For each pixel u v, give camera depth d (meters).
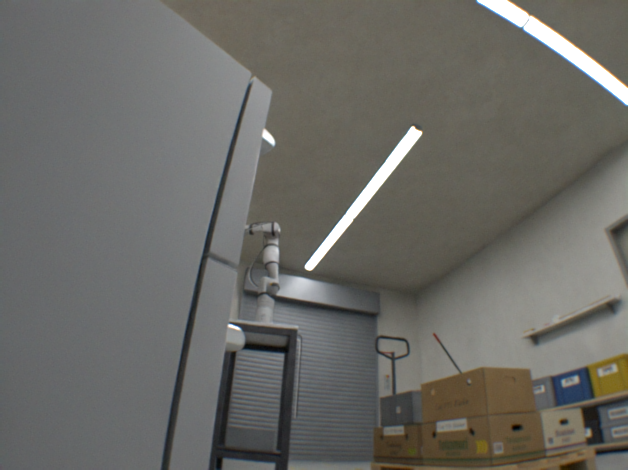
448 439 1.591
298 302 5.648
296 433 4.493
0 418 0.195
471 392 1.565
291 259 5.623
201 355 0.348
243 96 0.564
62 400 0.235
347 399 4.989
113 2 0.417
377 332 5.730
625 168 2.996
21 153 0.276
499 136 3.253
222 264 0.414
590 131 3.020
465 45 2.516
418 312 6.282
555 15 2.163
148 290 0.332
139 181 0.367
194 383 0.330
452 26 2.400
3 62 0.280
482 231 4.654
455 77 2.775
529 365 3.676
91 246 0.303
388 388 5.277
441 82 2.835
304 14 2.444
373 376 5.329
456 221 4.502
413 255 5.300
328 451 4.474
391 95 3.005
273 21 2.504
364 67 2.796
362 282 6.178
